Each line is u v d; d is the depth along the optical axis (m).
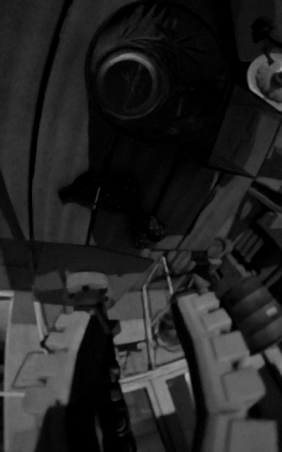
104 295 0.529
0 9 0.058
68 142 0.161
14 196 0.176
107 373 0.331
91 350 0.062
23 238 0.217
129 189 0.192
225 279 1.895
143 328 1.559
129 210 0.223
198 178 0.240
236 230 1.694
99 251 0.464
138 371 1.062
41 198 0.190
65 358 0.052
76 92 0.131
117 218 0.246
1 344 2.122
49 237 0.230
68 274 0.490
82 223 0.233
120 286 0.611
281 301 1.956
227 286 1.853
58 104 0.133
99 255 0.475
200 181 0.244
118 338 1.397
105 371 0.337
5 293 1.314
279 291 1.995
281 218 0.464
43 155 0.160
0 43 0.076
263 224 1.547
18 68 0.097
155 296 1.906
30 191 0.187
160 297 1.918
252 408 1.159
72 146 0.165
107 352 0.367
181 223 0.291
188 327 0.060
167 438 0.870
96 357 0.065
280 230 1.374
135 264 0.548
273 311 1.393
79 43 0.100
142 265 0.563
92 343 0.065
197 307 0.066
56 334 0.063
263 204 0.652
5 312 1.516
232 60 0.133
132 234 0.256
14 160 0.151
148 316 1.673
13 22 0.068
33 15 0.071
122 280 0.588
